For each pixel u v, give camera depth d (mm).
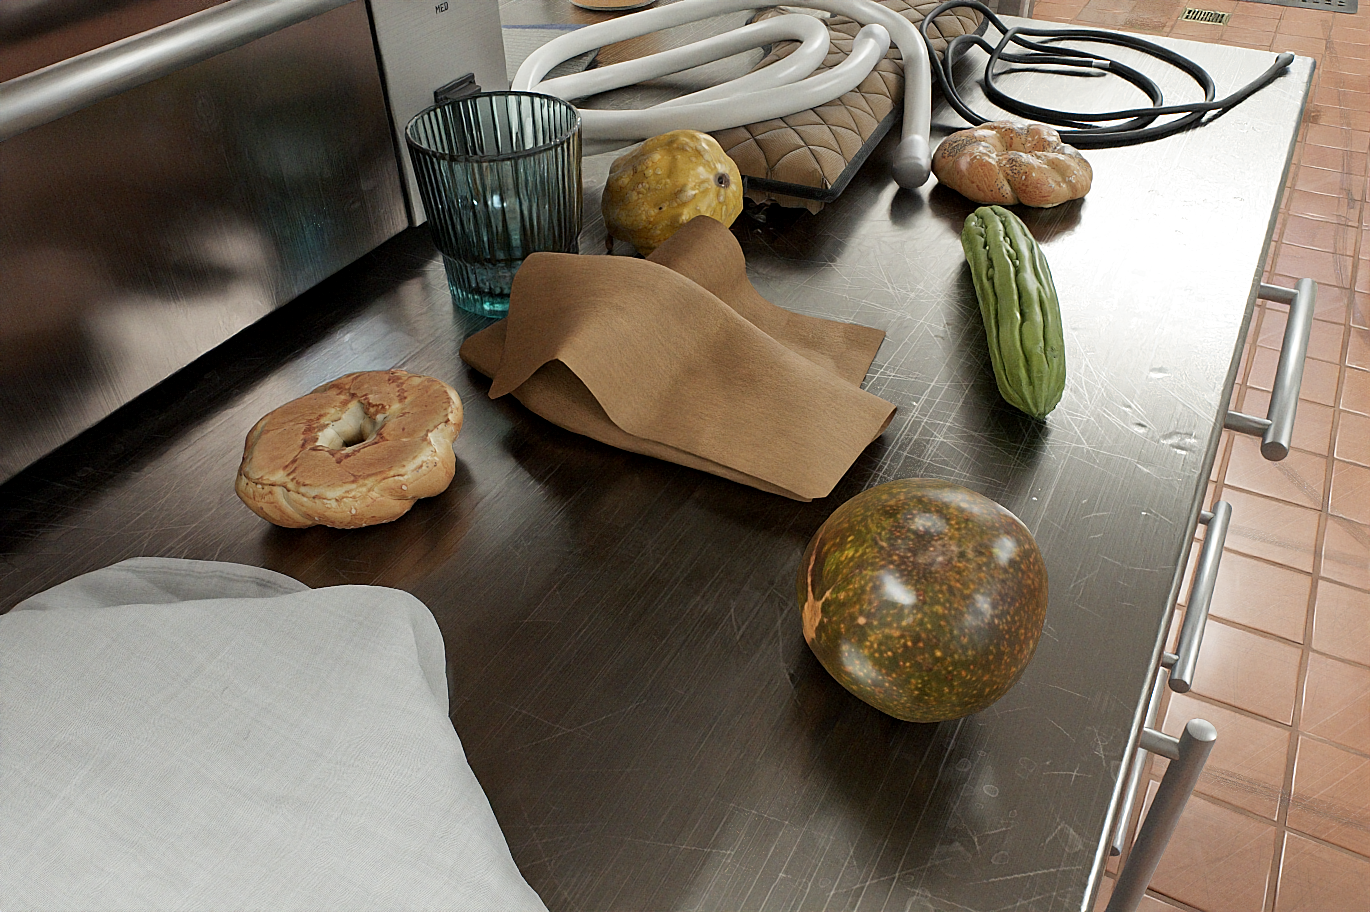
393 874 292
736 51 790
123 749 320
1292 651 1526
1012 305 484
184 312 482
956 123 738
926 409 482
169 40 385
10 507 442
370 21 534
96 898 293
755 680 364
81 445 474
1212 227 612
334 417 441
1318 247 2451
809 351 516
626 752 342
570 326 453
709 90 637
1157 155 691
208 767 320
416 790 308
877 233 614
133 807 308
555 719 353
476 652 376
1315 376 2053
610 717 353
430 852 296
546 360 441
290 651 354
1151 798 1347
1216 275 570
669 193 552
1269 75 786
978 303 552
